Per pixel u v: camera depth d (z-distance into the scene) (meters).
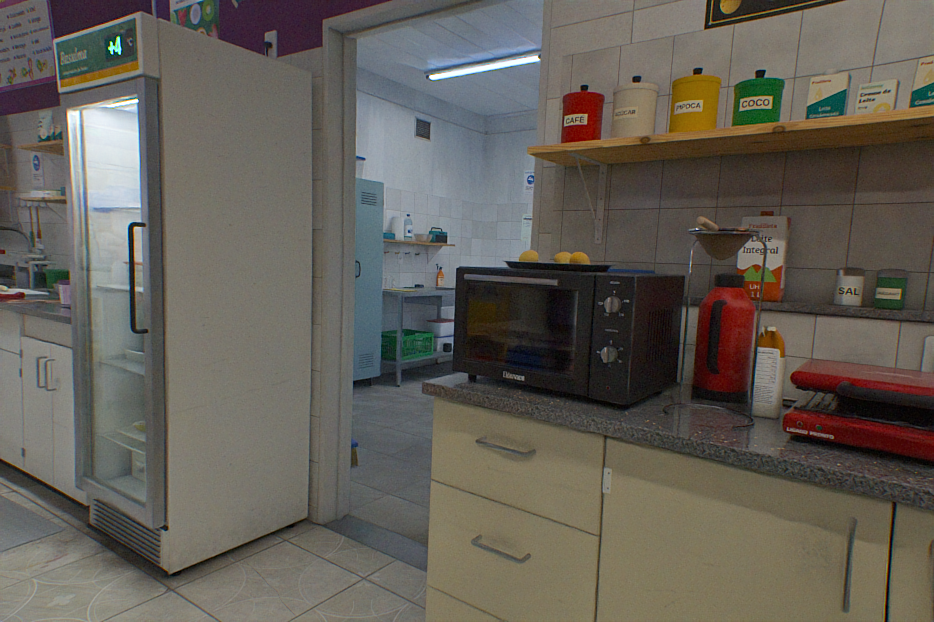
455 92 5.980
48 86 3.906
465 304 1.407
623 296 1.174
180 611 1.998
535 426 1.248
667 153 1.551
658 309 1.278
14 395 2.892
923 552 0.884
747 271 1.444
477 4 2.094
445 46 4.702
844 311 1.307
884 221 1.374
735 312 1.306
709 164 1.582
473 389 1.338
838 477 0.917
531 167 6.622
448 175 6.472
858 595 0.932
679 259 1.641
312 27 2.456
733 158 1.548
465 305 1.408
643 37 1.670
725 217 1.567
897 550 0.900
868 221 1.391
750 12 1.510
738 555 1.029
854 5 1.387
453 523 1.397
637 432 1.096
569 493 1.211
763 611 1.012
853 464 0.944
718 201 1.575
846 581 0.906
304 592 2.123
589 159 1.658
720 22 1.551
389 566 2.312
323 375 2.568
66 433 2.589
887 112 1.165
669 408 1.247
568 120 1.620
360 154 5.431
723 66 1.549
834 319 1.324
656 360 1.300
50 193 3.598
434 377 5.832
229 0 2.764
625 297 1.172
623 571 1.154
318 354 2.573
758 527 1.007
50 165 3.985
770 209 1.505
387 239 5.449
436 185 6.325
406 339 5.469
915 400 0.912
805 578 0.972
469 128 6.668
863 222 1.396
